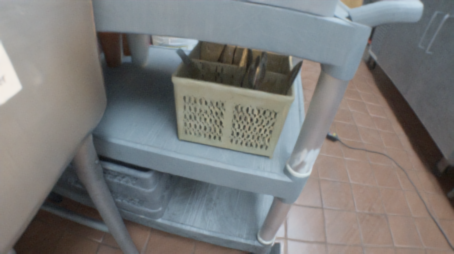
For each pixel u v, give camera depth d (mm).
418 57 1294
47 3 193
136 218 692
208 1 277
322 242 849
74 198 722
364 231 887
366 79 1993
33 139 213
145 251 765
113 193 633
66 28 230
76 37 252
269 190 481
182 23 301
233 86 398
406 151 1300
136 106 582
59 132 256
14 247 678
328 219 926
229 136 471
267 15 275
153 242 794
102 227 554
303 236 864
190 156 473
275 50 302
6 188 183
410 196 1035
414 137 1422
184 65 449
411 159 1247
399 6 233
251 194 778
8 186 185
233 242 662
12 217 191
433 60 1153
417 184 1099
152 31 315
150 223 692
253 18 281
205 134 510
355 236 869
